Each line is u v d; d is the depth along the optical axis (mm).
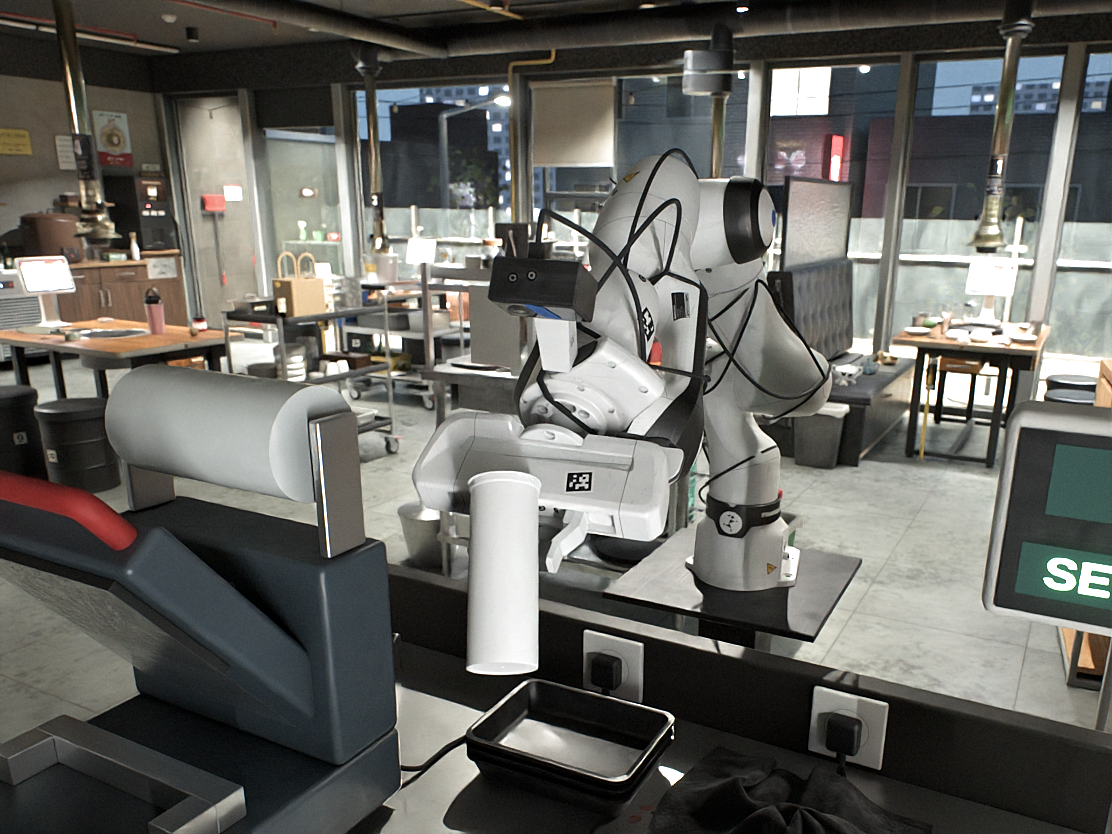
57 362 5358
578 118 7337
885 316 6642
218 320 10426
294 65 8423
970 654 3139
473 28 6960
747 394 1375
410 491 4790
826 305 5985
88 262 8534
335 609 843
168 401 857
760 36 6491
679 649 1123
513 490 643
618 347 697
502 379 3250
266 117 8884
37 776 866
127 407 877
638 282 815
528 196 7815
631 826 947
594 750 1030
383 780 945
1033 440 559
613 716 1073
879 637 3252
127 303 8781
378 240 7598
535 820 954
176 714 973
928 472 5275
